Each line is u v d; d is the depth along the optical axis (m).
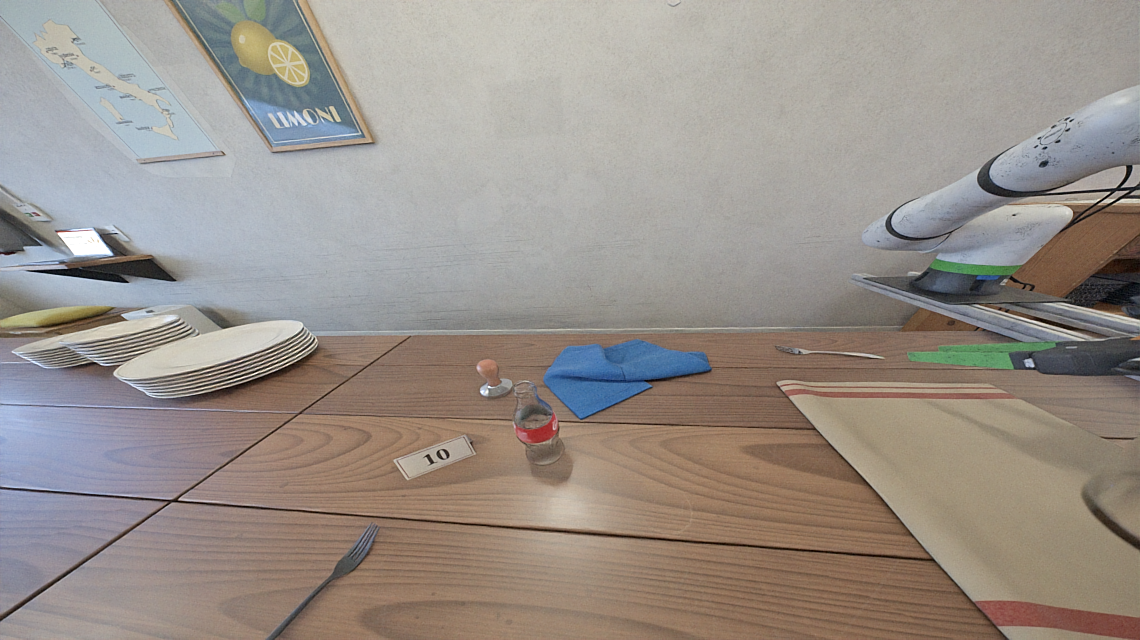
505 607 0.225
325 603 0.234
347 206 1.443
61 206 1.581
